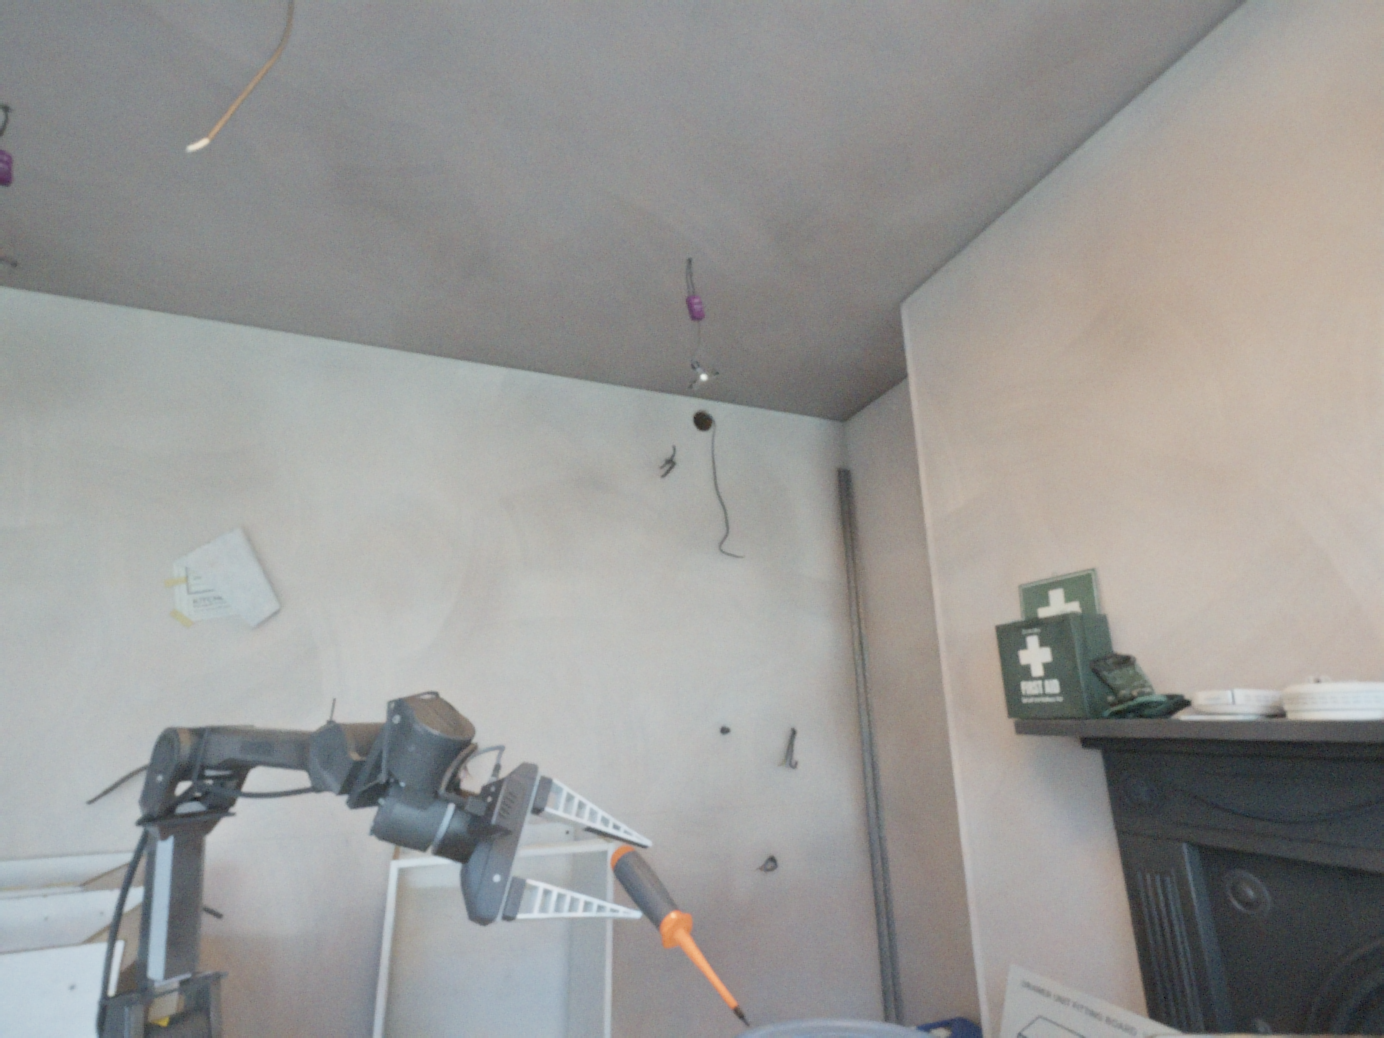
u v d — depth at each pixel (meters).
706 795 2.701
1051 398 1.816
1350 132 1.245
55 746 2.032
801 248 2.176
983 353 2.066
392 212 1.993
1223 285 1.430
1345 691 1.047
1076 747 1.654
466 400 2.780
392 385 2.687
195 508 2.329
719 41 1.505
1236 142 1.431
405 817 0.586
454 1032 2.151
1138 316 1.603
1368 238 1.206
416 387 2.719
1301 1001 1.181
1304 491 1.262
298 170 1.837
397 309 2.462
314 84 1.590
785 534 3.162
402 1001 2.124
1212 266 1.455
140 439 2.325
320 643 2.356
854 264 2.258
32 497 2.174
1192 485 1.453
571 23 1.461
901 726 2.847
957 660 2.053
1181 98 1.553
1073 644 1.512
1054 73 1.594
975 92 1.639
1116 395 1.638
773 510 3.173
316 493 2.481
